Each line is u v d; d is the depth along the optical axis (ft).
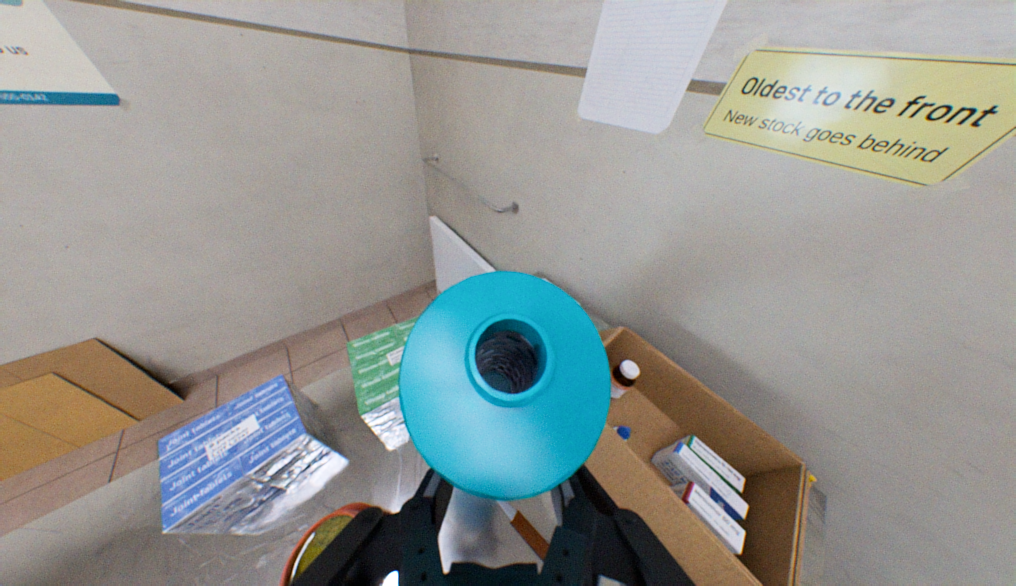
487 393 0.363
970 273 0.882
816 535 1.258
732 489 1.241
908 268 0.975
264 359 4.463
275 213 3.417
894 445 1.173
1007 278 0.836
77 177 2.316
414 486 1.224
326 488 1.182
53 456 3.166
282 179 3.257
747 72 1.115
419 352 0.446
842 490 1.387
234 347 4.097
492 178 2.884
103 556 0.963
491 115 2.516
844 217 1.051
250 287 3.742
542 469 0.374
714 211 1.386
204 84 2.463
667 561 0.267
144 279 2.980
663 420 1.600
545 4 1.704
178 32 2.221
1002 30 0.718
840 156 1.004
